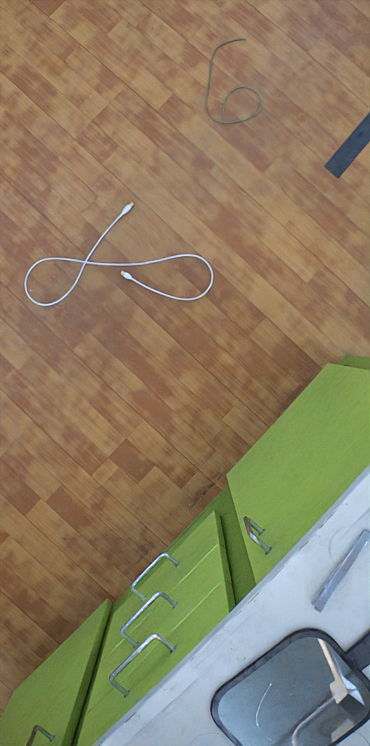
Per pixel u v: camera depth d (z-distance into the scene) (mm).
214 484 1694
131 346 1719
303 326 1723
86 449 1700
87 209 1743
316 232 1740
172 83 1767
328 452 1067
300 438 1289
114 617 1365
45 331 1721
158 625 1068
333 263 1735
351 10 1784
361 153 1755
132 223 1741
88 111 1762
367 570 803
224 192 1747
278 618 798
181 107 1763
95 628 1423
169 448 1701
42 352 1717
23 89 1766
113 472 1696
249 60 1773
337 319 1725
